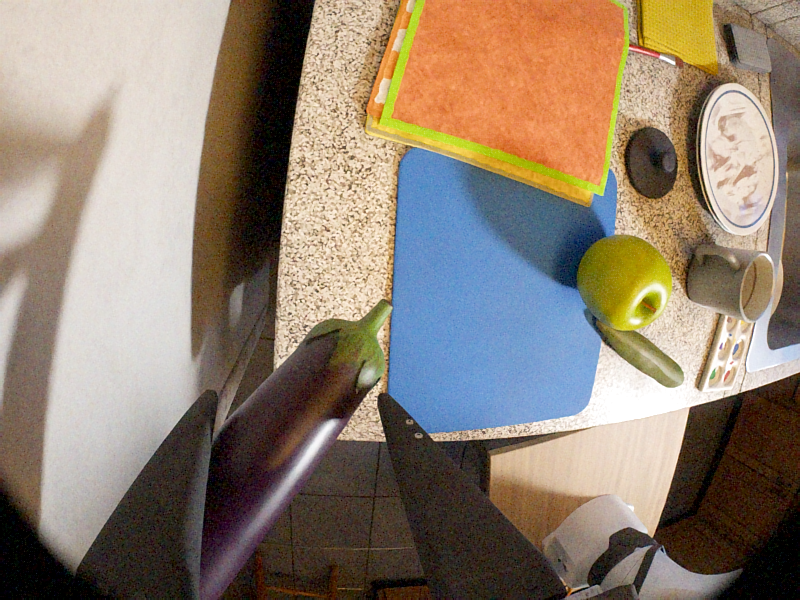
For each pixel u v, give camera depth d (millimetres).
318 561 1333
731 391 500
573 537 515
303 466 130
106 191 215
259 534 118
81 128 175
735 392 502
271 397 137
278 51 812
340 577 1354
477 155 388
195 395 430
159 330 321
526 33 391
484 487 548
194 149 387
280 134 1073
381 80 371
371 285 388
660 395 464
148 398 286
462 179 394
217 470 119
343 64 373
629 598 62
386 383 396
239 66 514
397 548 1389
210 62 388
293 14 870
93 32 165
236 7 435
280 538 1300
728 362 476
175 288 365
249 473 121
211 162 457
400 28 371
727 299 384
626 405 453
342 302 384
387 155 384
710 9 442
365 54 376
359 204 382
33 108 129
